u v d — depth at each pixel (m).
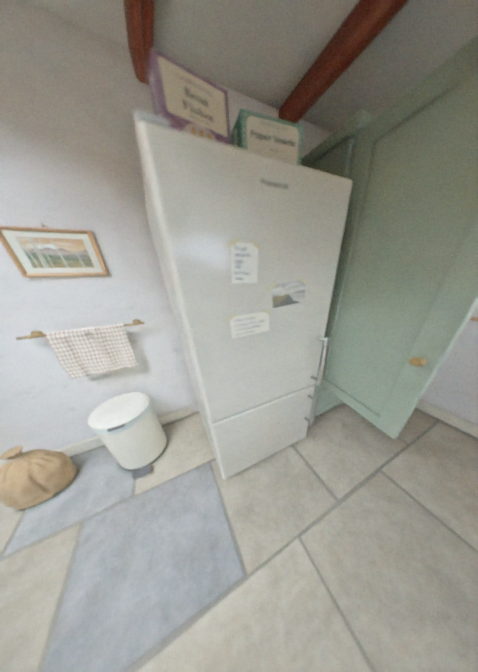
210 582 0.656
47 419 1.011
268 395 0.812
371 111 0.914
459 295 0.425
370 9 0.525
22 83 0.570
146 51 0.580
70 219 0.736
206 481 0.981
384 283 0.584
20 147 0.616
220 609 0.602
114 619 0.591
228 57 0.669
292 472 1.010
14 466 0.827
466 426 1.208
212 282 0.486
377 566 0.678
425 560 0.688
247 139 0.533
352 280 0.690
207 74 0.722
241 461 0.949
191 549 0.738
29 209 0.679
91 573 0.686
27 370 0.879
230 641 0.549
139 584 0.657
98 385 1.056
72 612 0.606
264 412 0.854
